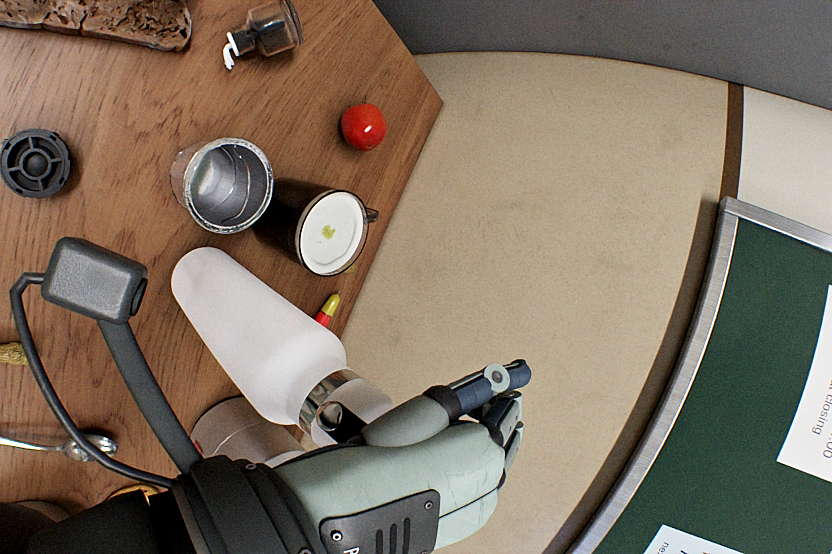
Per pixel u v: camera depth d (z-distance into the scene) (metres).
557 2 0.322
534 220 0.396
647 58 0.331
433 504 0.084
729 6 0.188
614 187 0.349
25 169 0.121
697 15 0.224
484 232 0.428
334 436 0.135
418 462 0.090
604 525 0.249
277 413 0.164
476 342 0.401
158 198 0.225
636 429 0.281
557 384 0.339
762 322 0.219
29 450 0.154
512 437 0.133
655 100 0.332
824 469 0.144
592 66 0.388
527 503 0.317
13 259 0.134
